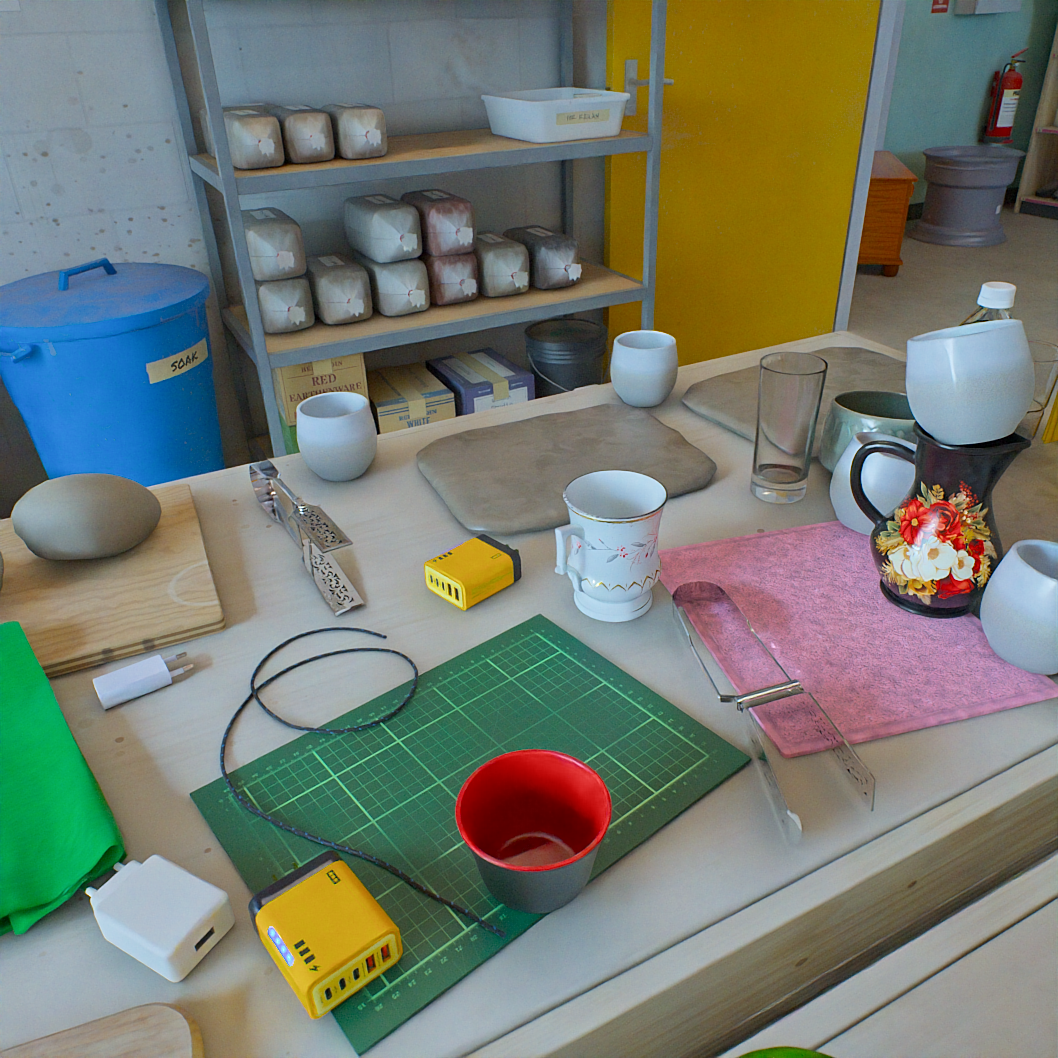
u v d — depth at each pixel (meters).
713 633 0.710
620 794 0.569
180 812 0.571
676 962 0.474
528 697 0.651
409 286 2.303
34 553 0.777
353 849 0.534
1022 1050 0.427
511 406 1.143
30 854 0.534
